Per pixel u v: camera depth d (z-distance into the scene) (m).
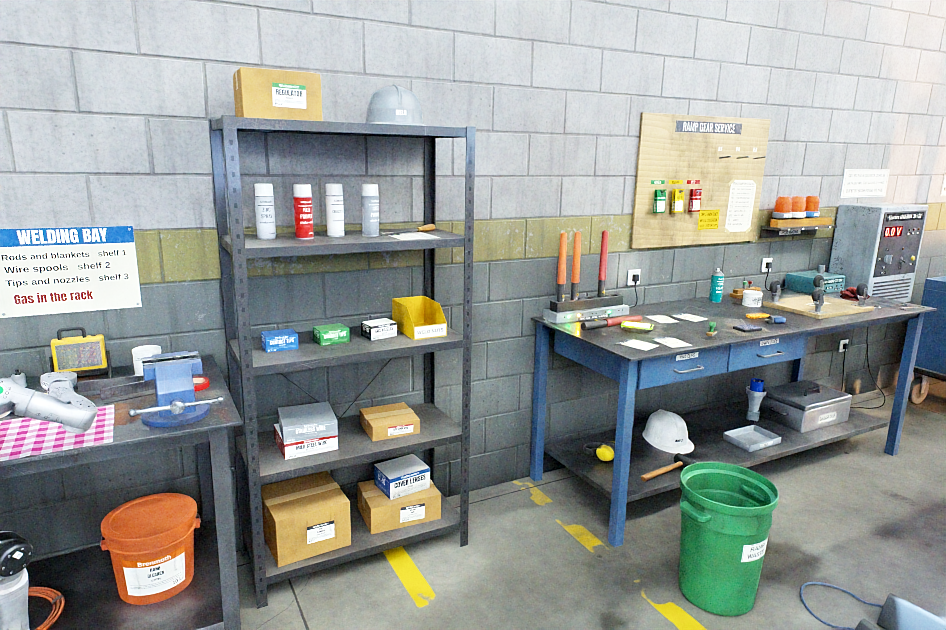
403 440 2.643
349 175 2.649
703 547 2.411
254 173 2.471
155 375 1.795
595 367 2.939
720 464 2.634
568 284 3.305
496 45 2.826
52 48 2.107
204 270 2.464
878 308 3.578
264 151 2.471
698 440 3.493
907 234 4.133
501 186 2.993
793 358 3.155
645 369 2.694
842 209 4.169
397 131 2.292
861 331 4.640
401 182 2.758
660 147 3.364
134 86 2.229
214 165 2.362
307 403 2.778
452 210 2.901
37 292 2.225
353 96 2.583
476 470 3.289
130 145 2.262
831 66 3.872
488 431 3.272
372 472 3.005
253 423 2.274
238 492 2.679
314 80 2.191
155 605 2.166
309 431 2.483
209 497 2.644
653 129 3.316
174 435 1.847
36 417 1.616
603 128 3.193
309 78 2.182
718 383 4.035
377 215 2.489
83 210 2.238
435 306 2.727
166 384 1.802
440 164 2.825
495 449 3.321
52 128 2.149
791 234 4.025
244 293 2.160
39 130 2.134
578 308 3.188
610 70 3.136
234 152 2.051
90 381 2.130
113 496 2.492
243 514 2.745
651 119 3.295
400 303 2.683
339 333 2.516
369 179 2.689
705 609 2.469
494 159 2.945
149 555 2.118
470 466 3.265
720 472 2.626
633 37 3.158
